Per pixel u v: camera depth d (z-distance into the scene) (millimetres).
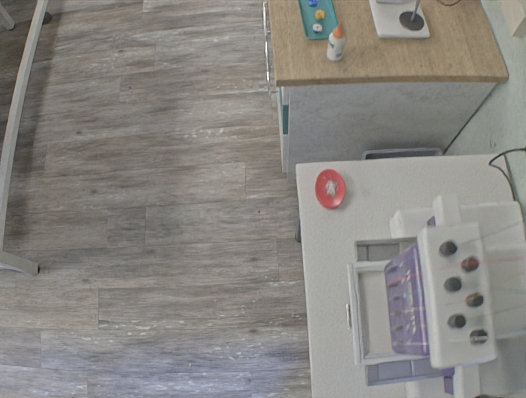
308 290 1031
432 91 1174
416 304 595
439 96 1201
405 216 987
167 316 1751
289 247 1815
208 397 1643
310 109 1261
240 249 1823
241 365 1678
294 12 1139
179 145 1982
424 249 579
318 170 1122
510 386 850
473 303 526
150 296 1779
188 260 1819
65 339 1735
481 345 528
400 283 676
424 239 581
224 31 2172
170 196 1909
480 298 527
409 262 624
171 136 1999
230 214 1871
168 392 1655
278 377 1657
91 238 1868
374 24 1117
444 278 560
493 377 860
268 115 2006
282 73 1078
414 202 1084
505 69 1060
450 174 1102
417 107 1264
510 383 852
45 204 1929
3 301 1795
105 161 1978
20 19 2317
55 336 1740
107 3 2293
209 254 1822
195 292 1776
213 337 1717
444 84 1137
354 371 967
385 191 1096
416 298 597
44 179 1969
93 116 2058
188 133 1999
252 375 1664
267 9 2206
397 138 1473
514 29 934
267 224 1850
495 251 612
